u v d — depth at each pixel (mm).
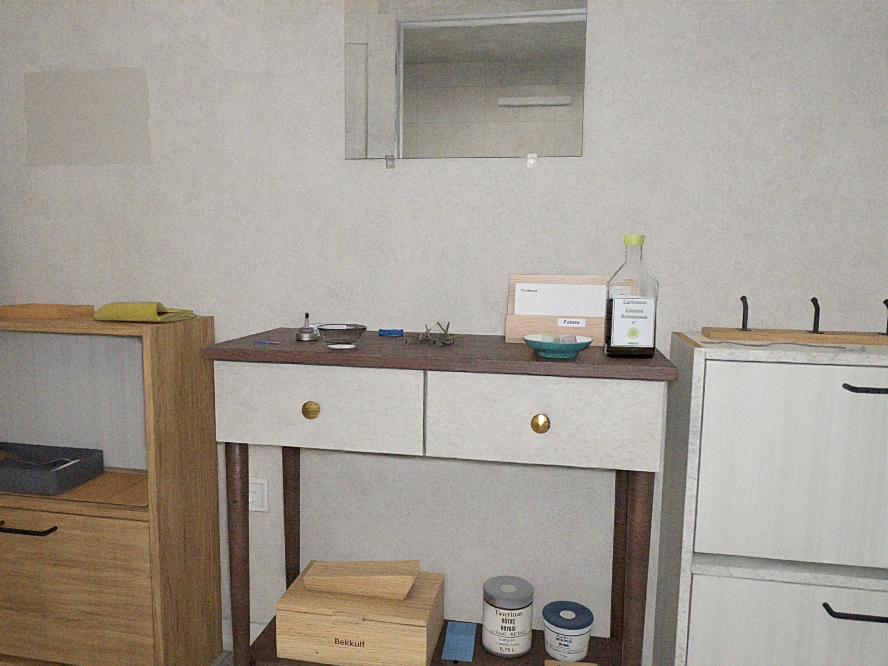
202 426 1475
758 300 1309
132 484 1463
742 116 1277
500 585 1347
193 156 1489
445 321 1427
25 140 1561
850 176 1255
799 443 1084
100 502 1358
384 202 1422
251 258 1492
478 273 1403
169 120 1490
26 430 1620
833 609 1104
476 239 1396
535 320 1262
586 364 1043
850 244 1268
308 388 1144
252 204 1477
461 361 1078
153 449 1302
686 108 1293
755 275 1305
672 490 1250
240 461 1206
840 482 1080
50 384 1593
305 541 1546
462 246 1403
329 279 1464
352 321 1465
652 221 1328
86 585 1367
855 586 1093
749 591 1126
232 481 1207
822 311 1290
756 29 1255
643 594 1100
